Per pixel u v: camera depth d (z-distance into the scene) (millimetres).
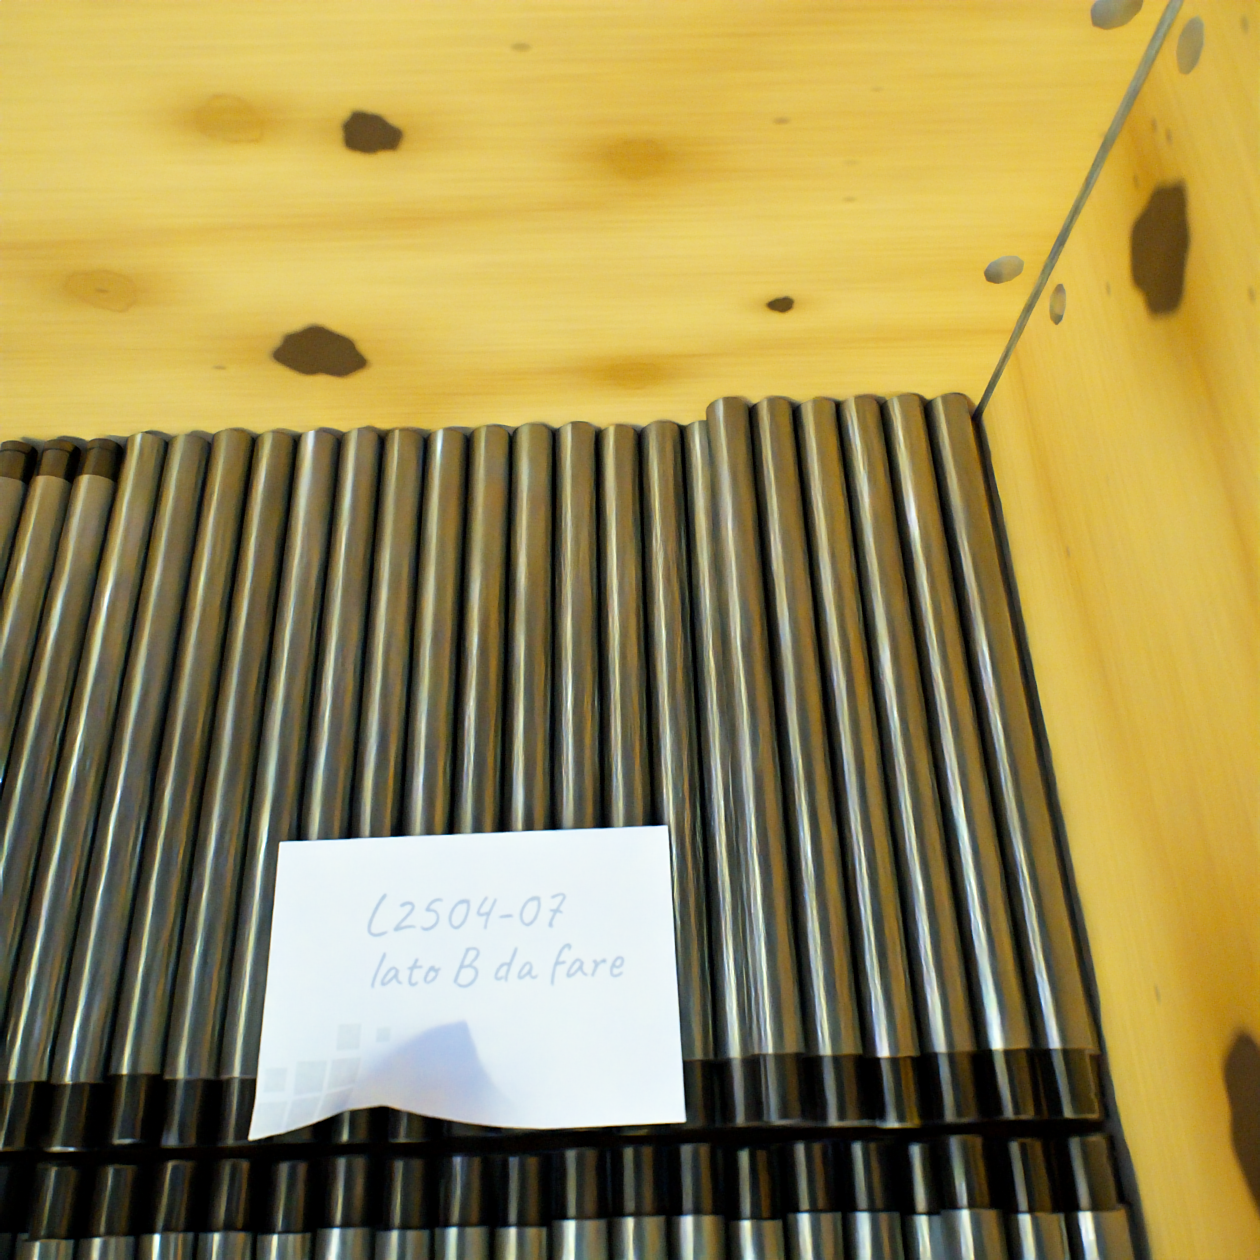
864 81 352
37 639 469
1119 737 380
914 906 399
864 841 407
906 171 385
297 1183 376
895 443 487
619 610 467
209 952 406
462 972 402
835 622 446
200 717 448
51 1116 386
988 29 337
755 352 472
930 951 391
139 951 406
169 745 441
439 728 445
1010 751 422
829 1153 383
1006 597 471
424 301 438
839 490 474
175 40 333
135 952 406
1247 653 302
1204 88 317
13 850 422
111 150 369
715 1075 406
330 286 429
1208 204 316
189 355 464
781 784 422
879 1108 375
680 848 423
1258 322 293
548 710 452
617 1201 377
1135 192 359
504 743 452
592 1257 365
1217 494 315
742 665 438
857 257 422
